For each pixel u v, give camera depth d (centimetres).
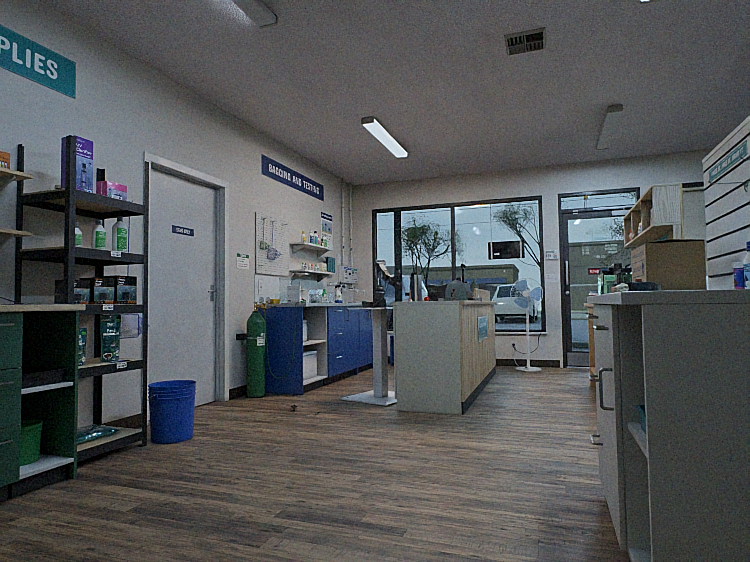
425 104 453.2
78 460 263.4
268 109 459.6
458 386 381.8
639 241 449.4
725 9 311.4
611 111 460.8
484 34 336.3
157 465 268.2
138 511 207.9
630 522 150.5
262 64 373.9
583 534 181.8
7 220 272.3
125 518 201.2
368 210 747.6
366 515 200.8
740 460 106.8
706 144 581.1
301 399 451.4
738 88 428.2
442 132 527.8
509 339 669.1
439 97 438.2
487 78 402.5
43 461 243.8
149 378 374.8
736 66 387.8
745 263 146.2
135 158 358.5
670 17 319.4
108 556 170.5
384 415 381.5
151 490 231.6
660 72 396.2
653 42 350.0
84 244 317.0
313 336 533.1
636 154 616.8
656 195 358.3
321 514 202.4
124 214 320.9
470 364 416.8
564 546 173.1
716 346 109.1
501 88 421.6
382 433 328.3
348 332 580.0
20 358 223.5
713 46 356.7
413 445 299.4
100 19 312.8
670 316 112.4
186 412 317.5
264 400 449.1
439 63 376.2
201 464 268.9
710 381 109.3
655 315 113.5
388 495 221.5
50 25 299.4
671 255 184.6
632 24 326.9
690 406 110.4
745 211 167.0
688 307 111.3
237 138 478.0
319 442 308.8
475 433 325.0
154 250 383.3
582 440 305.1
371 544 176.5
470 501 213.5
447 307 387.3
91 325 320.1
